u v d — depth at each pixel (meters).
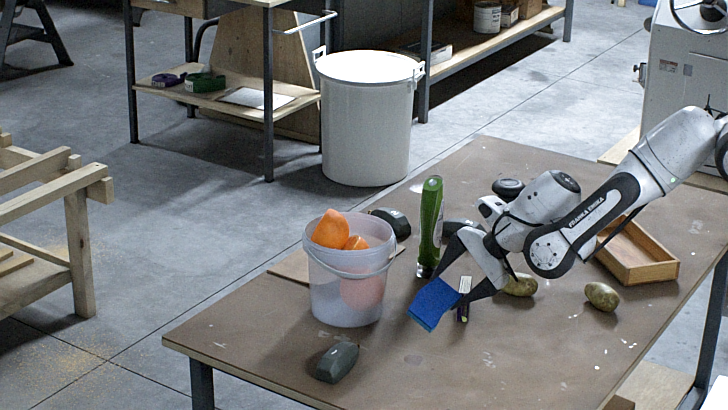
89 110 6.119
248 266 4.566
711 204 3.244
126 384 3.786
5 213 3.579
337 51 6.168
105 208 5.015
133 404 3.684
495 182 3.074
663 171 2.067
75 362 3.893
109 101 6.250
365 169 5.235
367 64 5.316
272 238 4.793
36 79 6.575
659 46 5.004
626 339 2.568
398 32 6.758
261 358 2.466
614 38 7.592
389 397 2.346
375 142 5.182
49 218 4.910
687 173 2.073
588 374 2.436
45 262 4.159
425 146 5.752
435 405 2.323
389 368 2.444
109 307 4.241
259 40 5.714
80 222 4.002
